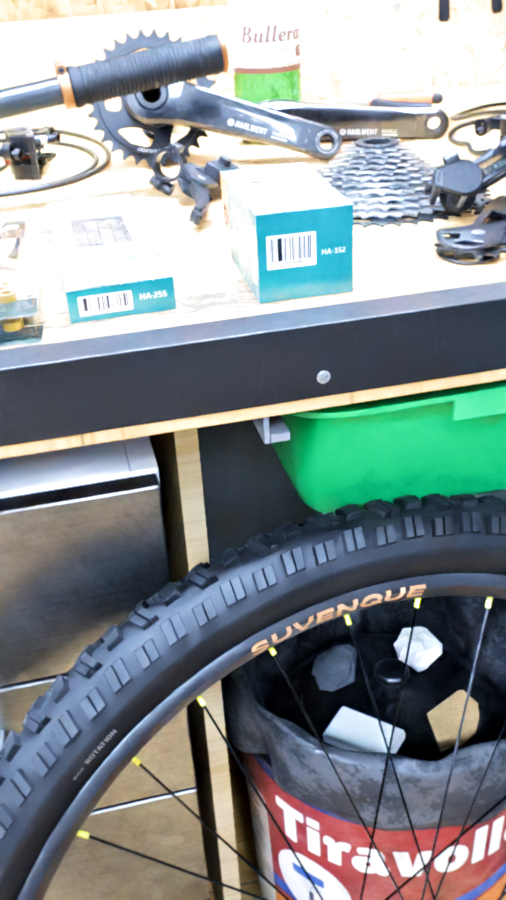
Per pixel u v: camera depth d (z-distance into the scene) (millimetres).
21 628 611
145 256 592
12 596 597
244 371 533
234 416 549
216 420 547
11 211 782
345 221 552
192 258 649
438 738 896
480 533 630
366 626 1093
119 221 729
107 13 1073
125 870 753
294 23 994
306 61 1134
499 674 1010
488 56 1182
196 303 573
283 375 541
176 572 880
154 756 697
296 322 534
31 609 605
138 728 579
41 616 610
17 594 597
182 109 860
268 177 615
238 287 593
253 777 918
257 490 1450
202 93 858
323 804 803
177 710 591
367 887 866
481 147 894
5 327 533
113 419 529
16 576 590
